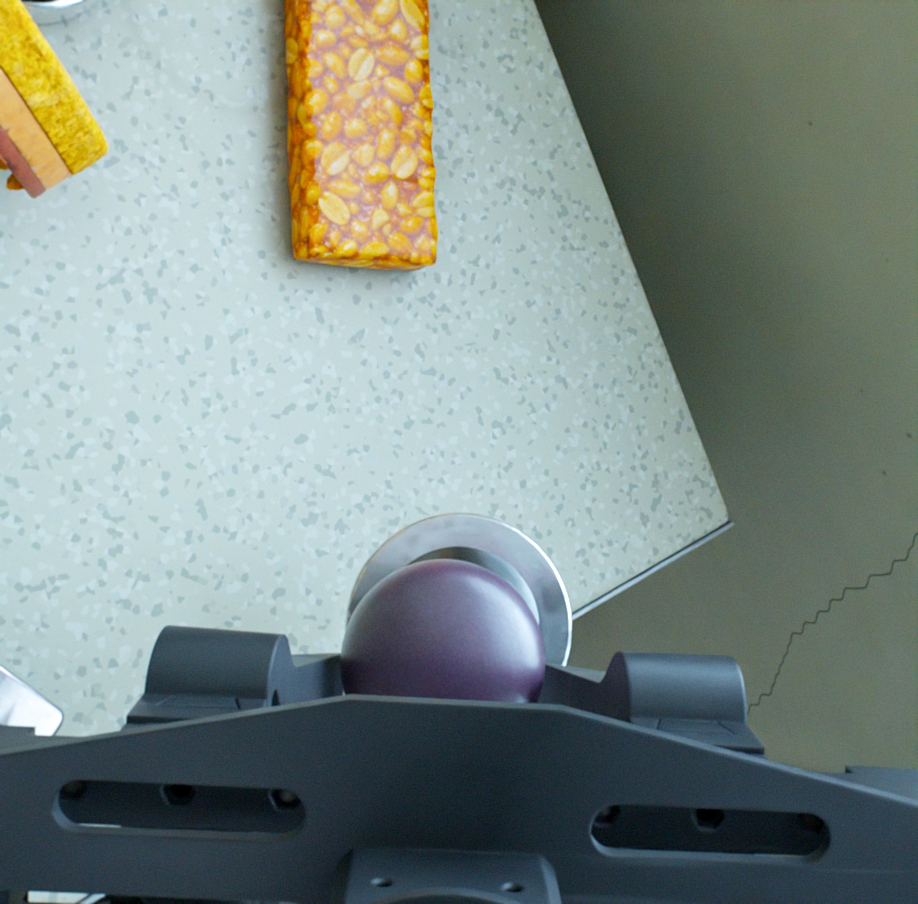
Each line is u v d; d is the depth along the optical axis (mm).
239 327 391
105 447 366
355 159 401
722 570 601
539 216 451
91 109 375
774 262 509
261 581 385
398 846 179
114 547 365
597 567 447
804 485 541
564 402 448
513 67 453
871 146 456
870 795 183
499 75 449
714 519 476
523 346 442
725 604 608
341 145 399
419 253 408
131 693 362
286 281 400
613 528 452
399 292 420
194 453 379
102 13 380
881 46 439
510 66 452
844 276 485
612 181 563
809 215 488
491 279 438
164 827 192
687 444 473
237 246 393
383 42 410
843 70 453
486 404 432
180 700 212
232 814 193
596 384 456
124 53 382
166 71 388
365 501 405
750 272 521
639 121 538
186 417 379
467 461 426
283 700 229
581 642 714
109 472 366
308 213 392
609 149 557
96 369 368
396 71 412
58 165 316
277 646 221
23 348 358
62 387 362
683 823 197
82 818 191
